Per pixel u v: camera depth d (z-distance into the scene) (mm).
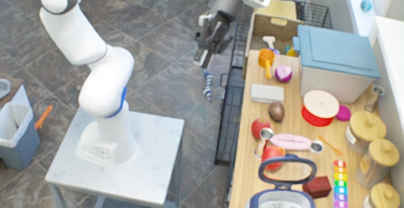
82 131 1474
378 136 1255
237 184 1204
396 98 856
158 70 2897
